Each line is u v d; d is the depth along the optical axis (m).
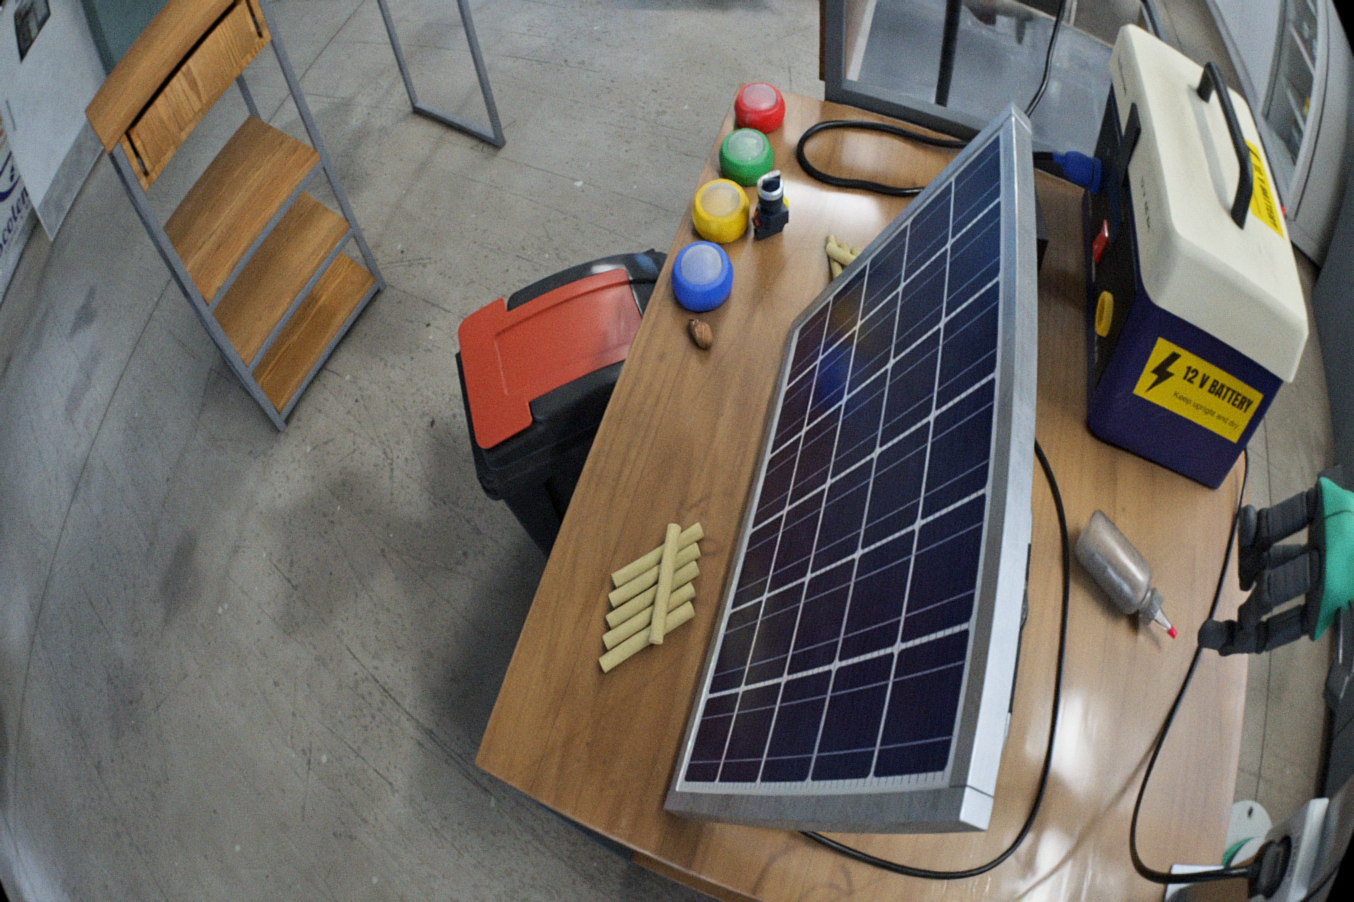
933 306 0.493
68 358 2.264
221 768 1.425
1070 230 0.795
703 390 0.753
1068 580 0.607
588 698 0.631
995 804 0.538
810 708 0.441
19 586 1.756
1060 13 0.806
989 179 0.474
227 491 1.782
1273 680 1.150
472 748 1.419
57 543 1.811
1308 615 0.270
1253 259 0.441
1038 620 0.602
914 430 0.458
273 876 1.303
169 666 1.558
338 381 1.887
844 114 0.917
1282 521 0.287
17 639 1.645
